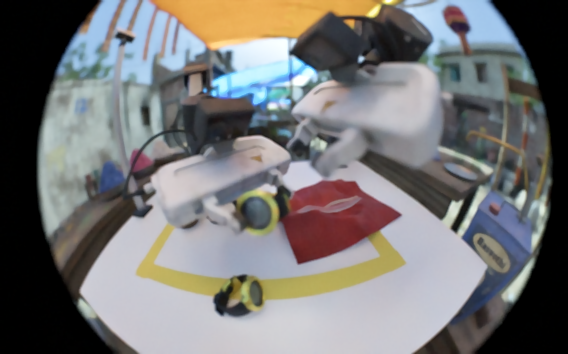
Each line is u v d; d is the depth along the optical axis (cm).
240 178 16.7
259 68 314.4
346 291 15.1
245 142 22.4
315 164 12.1
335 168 12.5
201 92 24.3
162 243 20.5
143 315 5.5
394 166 50.5
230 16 95.1
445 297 7.9
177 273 15.5
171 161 76.1
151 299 8.9
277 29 150.2
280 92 682.2
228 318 11.0
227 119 14.8
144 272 12.7
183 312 9.7
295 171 56.6
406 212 29.1
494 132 125.7
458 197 22.0
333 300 14.1
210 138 15.0
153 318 6.2
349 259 20.3
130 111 121.4
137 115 139.4
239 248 23.1
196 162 16.2
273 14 106.9
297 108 20.7
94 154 60.8
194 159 16.5
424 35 6.2
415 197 39.6
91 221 14.0
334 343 8.2
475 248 13.5
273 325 11.0
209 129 13.9
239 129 17.6
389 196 36.6
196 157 17.0
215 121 13.7
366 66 13.7
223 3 68.5
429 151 6.6
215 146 16.9
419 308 8.8
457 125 261.2
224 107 14.1
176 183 12.6
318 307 13.3
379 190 40.2
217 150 17.0
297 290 16.0
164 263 16.4
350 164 62.1
